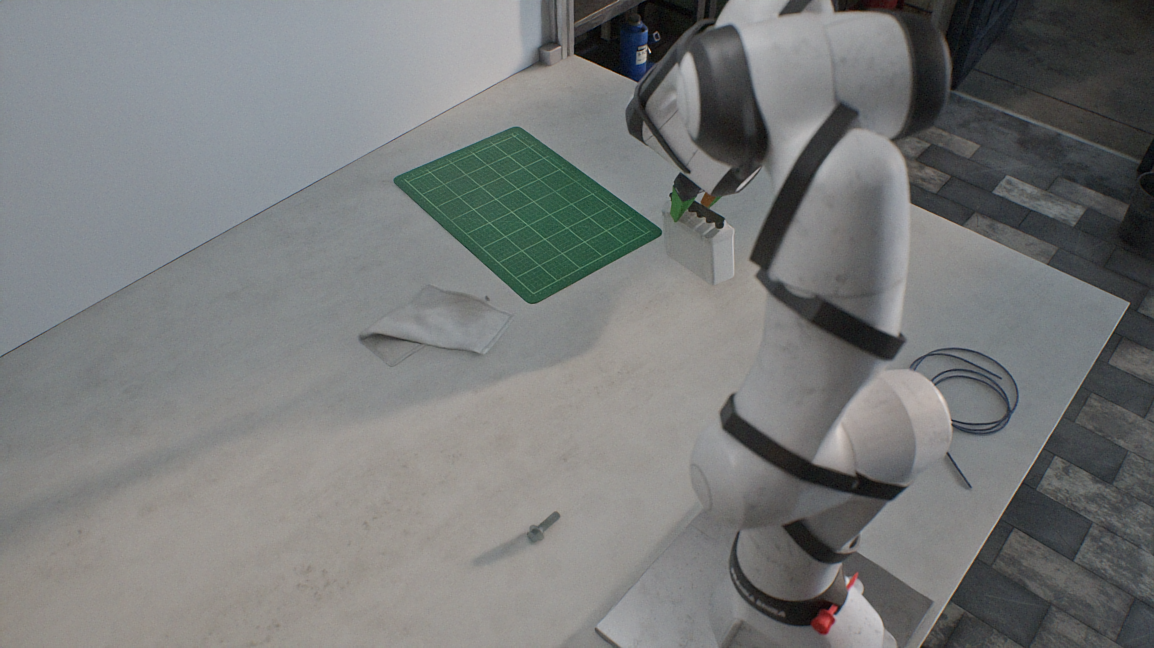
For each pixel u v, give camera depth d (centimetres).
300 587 108.5
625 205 162.8
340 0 151.8
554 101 188.3
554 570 110.7
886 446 77.3
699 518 114.9
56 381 131.3
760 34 67.1
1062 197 311.9
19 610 105.5
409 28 166.7
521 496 118.4
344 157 169.7
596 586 109.3
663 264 151.8
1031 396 132.0
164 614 105.6
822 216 64.3
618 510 117.0
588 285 147.8
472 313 142.0
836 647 94.1
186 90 137.8
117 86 128.9
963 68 355.6
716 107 66.8
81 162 130.2
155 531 113.6
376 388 131.3
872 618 97.8
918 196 310.8
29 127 121.9
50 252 133.1
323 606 106.8
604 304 144.6
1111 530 215.8
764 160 69.3
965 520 116.6
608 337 139.4
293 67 151.0
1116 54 387.7
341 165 170.1
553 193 165.0
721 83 66.2
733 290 147.4
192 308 142.7
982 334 141.0
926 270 151.7
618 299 145.5
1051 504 221.0
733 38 66.9
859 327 67.9
